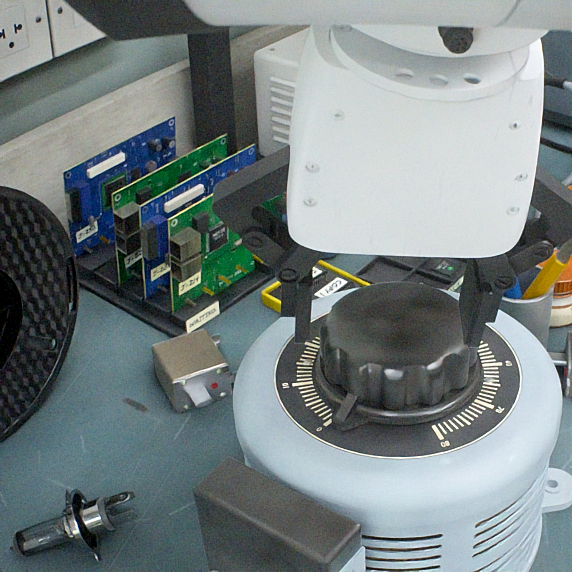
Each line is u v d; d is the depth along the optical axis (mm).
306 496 505
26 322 672
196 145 999
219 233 787
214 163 844
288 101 953
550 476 661
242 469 517
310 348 583
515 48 324
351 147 372
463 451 517
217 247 794
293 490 507
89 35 829
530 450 525
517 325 604
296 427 530
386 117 360
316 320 605
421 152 374
